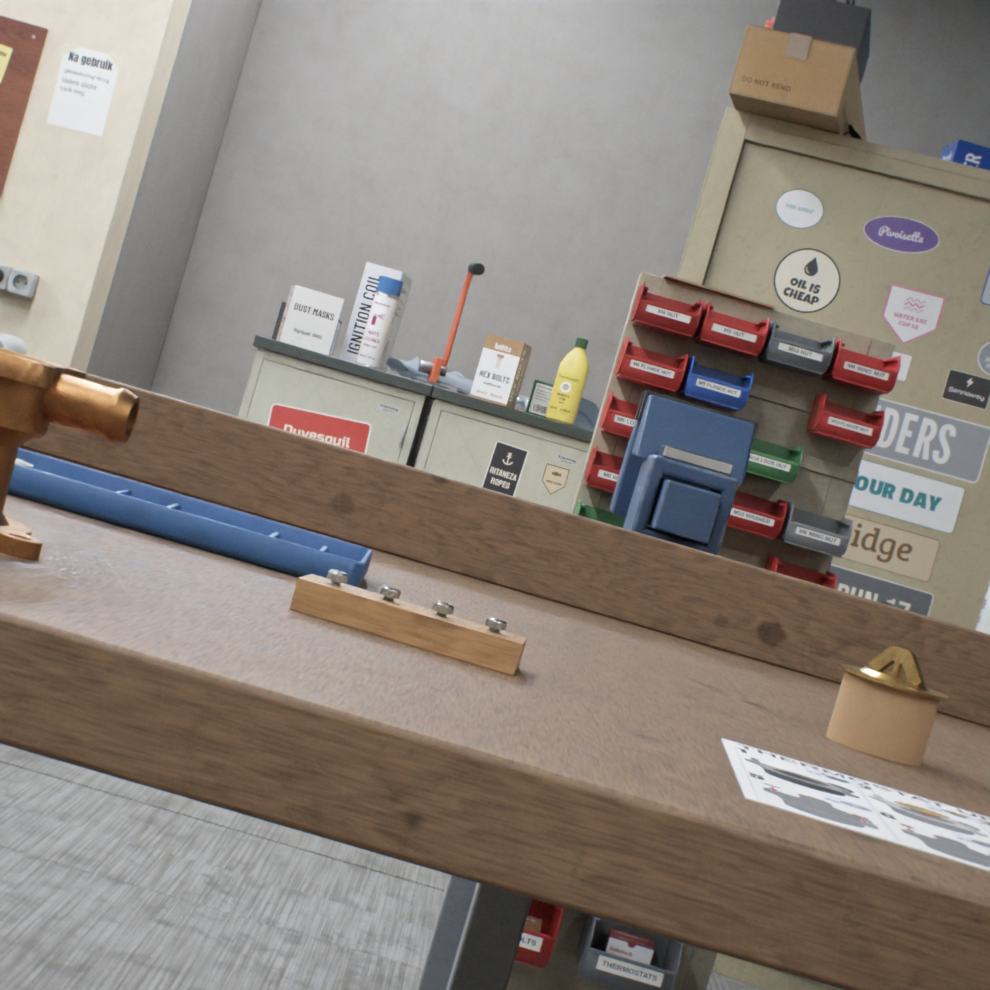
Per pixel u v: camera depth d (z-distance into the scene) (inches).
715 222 170.15
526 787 23.60
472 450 196.02
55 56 195.83
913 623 51.09
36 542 29.35
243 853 161.63
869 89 239.25
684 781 26.01
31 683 23.68
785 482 122.87
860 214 168.25
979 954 23.55
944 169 166.15
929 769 36.47
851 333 127.00
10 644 23.67
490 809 23.62
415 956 145.72
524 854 23.62
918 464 166.28
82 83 195.81
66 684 23.67
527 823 23.61
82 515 38.18
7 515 34.39
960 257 166.28
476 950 54.68
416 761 23.62
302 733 23.64
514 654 32.24
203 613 28.91
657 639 48.60
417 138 240.20
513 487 196.00
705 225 170.33
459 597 44.24
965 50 238.99
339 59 240.19
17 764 169.88
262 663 25.66
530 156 240.02
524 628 41.27
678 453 77.17
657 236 239.94
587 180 239.96
